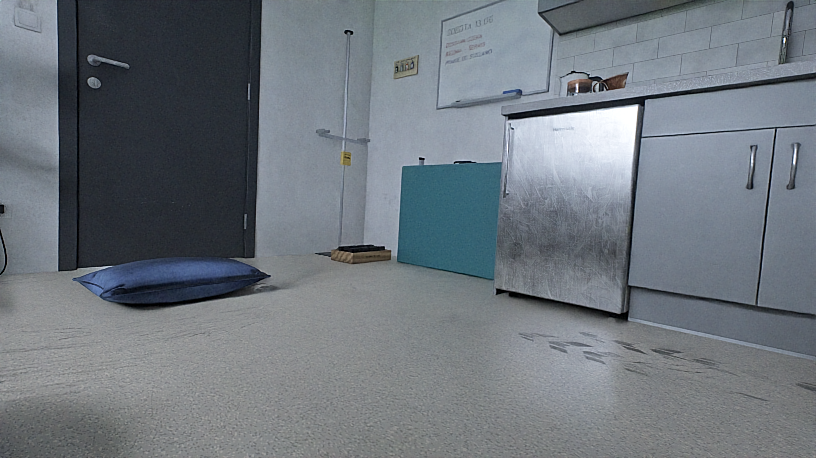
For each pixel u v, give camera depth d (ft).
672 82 4.556
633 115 4.817
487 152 8.456
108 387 2.695
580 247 5.237
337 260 8.819
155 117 7.098
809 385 3.417
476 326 4.506
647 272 4.840
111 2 6.524
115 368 2.982
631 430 2.509
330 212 10.188
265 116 8.645
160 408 2.463
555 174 5.453
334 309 4.886
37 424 2.252
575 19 6.781
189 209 7.638
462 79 8.814
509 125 5.759
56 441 2.110
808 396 3.195
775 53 5.455
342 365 3.232
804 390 3.306
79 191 6.396
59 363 3.027
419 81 9.724
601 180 5.059
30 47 5.864
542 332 4.425
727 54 5.785
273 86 8.732
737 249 4.286
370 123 10.925
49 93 6.047
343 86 10.184
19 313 4.150
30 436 2.144
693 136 4.533
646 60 6.454
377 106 10.732
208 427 2.286
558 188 5.426
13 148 5.810
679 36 6.163
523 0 7.843
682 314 4.787
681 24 6.147
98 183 6.567
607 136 5.011
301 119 9.327
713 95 4.415
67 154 6.222
